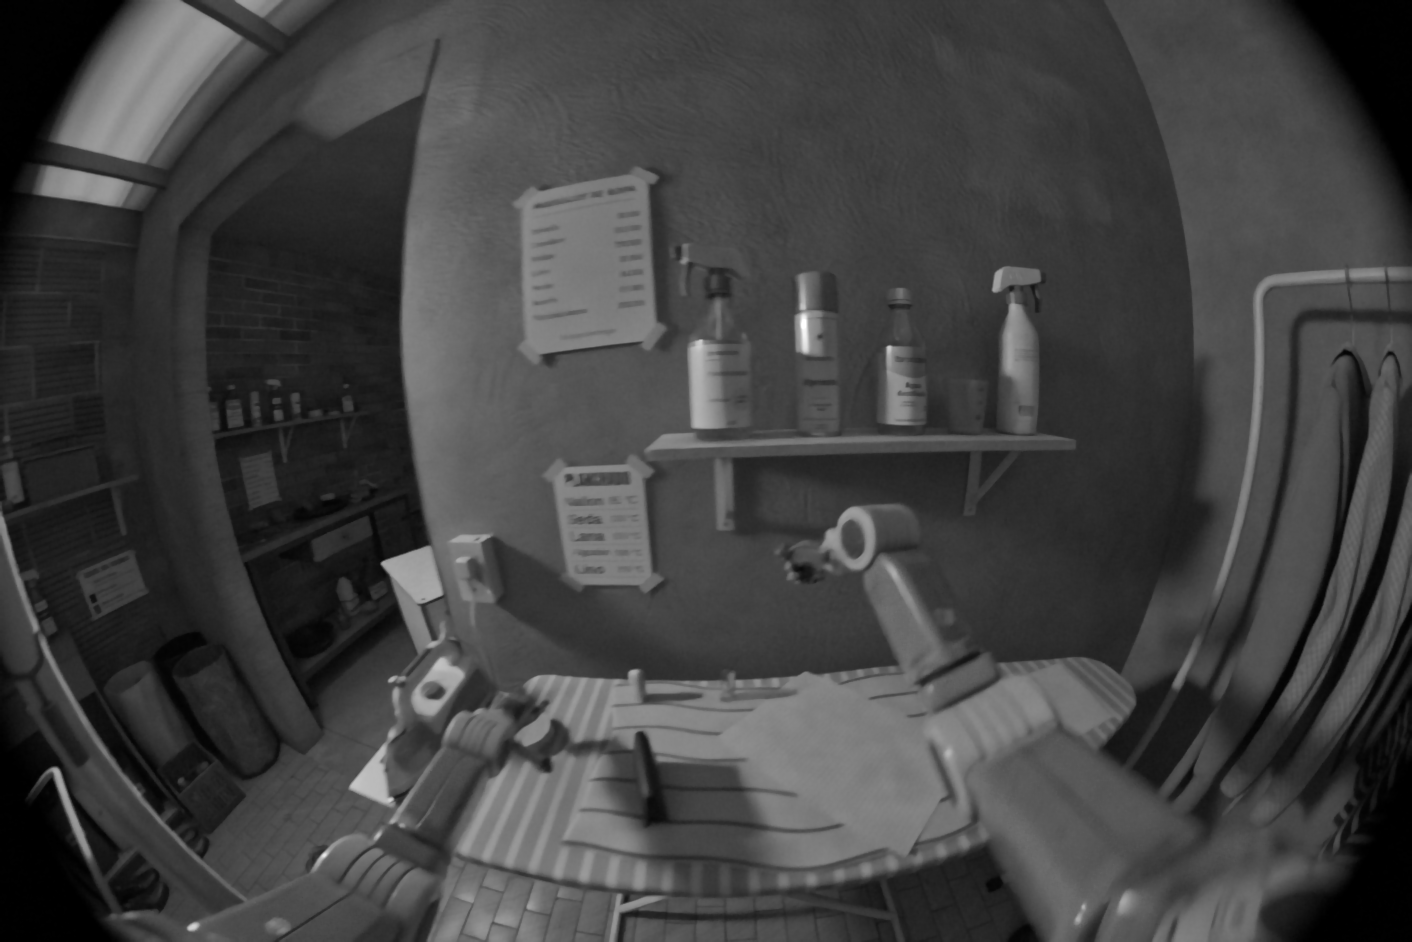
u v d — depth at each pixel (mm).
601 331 552
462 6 370
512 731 348
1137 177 427
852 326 548
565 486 607
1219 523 472
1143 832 52
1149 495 602
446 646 515
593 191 499
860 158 482
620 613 661
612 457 600
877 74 435
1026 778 118
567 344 556
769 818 351
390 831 163
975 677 211
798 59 434
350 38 350
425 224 505
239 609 803
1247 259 290
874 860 278
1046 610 666
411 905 108
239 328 1097
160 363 529
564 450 597
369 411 2028
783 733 484
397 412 2529
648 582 643
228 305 996
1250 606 354
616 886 268
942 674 228
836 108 458
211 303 889
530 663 695
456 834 204
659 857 303
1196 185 349
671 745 472
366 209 1285
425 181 484
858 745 444
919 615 254
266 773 727
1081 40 334
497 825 319
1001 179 472
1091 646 697
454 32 392
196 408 659
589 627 670
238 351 1117
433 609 840
